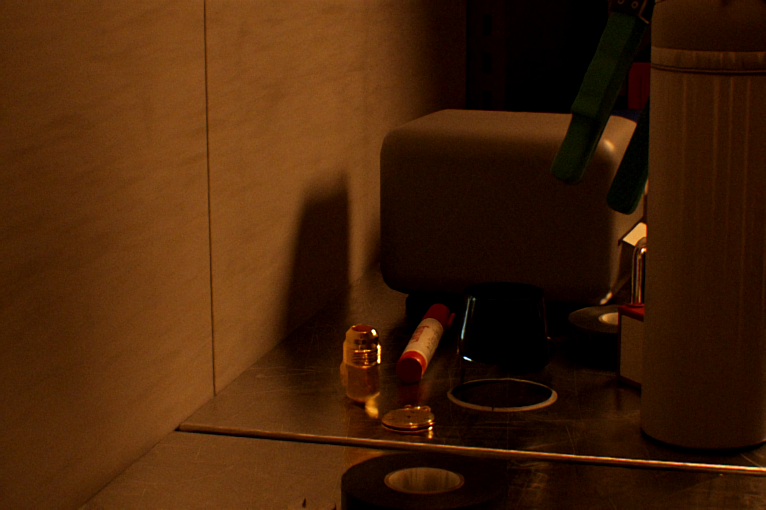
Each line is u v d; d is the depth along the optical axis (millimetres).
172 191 853
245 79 959
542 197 1057
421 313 1111
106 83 763
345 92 1175
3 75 661
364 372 895
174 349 867
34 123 691
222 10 914
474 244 1080
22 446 694
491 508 704
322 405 903
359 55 1208
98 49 752
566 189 1050
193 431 869
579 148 871
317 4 1095
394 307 1129
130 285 804
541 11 2061
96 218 760
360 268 1240
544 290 1071
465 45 1594
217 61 910
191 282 887
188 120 871
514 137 1064
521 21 1913
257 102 983
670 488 767
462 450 832
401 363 945
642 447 828
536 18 2023
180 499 756
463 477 730
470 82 1601
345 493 715
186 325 883
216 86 911
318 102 1109
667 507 742
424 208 1087
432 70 1454
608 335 982
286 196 1049
